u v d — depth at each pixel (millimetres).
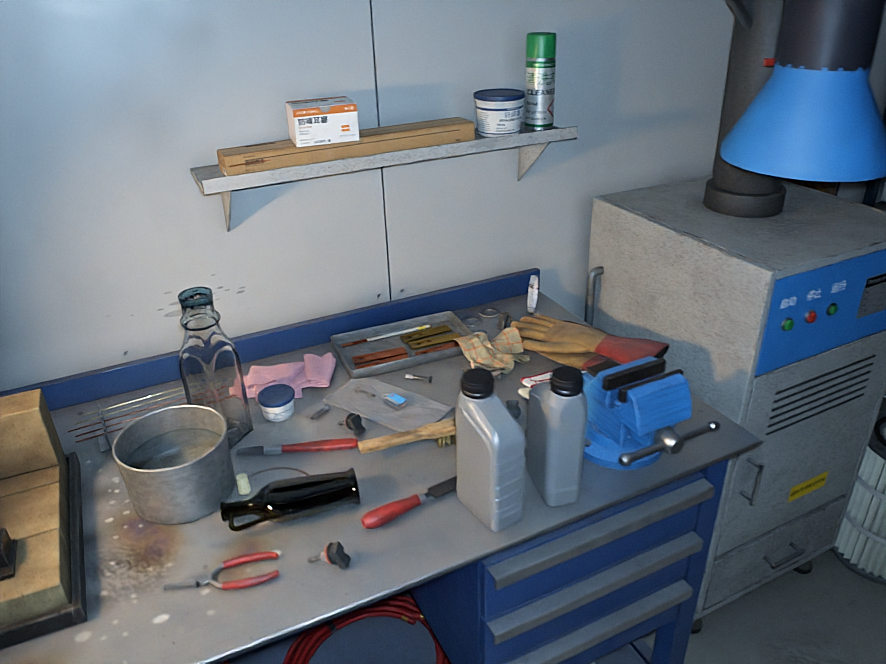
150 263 1387
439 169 1586
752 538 1724
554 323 1556
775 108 1195
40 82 1175
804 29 1135
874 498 1909
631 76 1712
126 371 1415
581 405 1012
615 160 1798
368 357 1516
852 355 1576
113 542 1054
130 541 1055
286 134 1401
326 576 986
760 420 1513
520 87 1590
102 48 1196
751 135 1225
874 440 1897
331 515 1096
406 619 1700
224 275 1465
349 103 1292
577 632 1269
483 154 1620
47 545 958
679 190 1792
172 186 1345
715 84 1841
